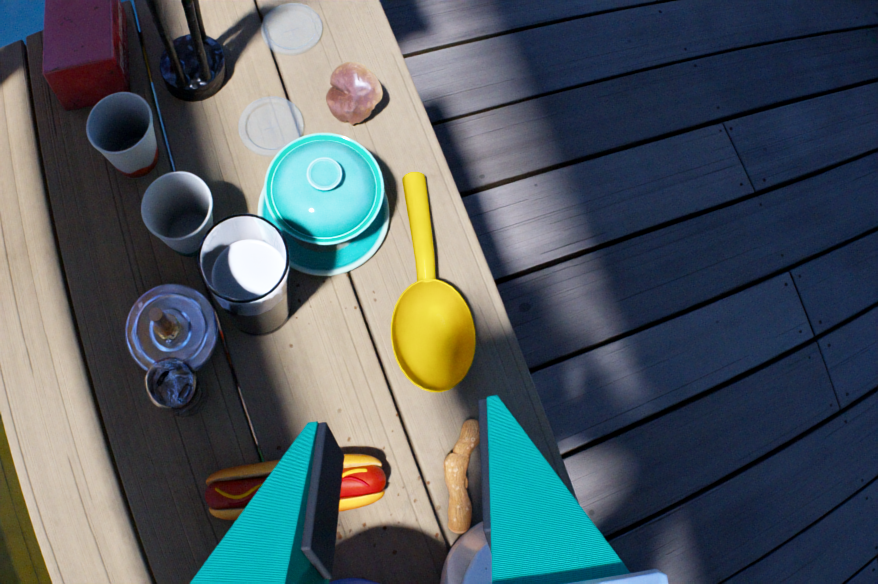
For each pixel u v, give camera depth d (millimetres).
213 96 679
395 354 605
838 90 1787
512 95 1611
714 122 1684
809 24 1811
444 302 642
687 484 1437
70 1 606
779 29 1784
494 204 1537
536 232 1534
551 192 1561
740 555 1409
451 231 674
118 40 628
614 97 1644
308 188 580
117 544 568
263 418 611
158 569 567
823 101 1743
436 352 639
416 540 601
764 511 1440
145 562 570
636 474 1430
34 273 616
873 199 1688
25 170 638
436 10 1643
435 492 613
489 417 147
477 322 655
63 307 612
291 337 631
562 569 113
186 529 579
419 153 689
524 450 137
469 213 1525
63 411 589
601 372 1476
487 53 1632
